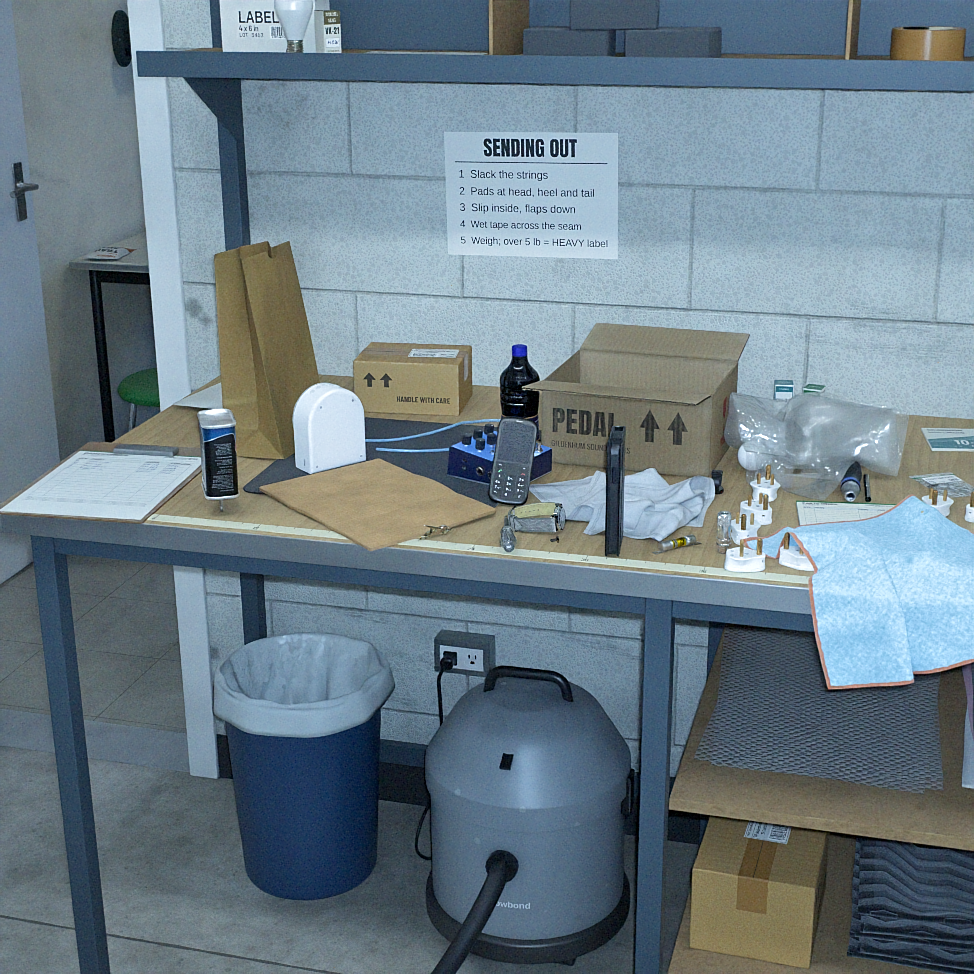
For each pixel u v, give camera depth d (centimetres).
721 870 231.3
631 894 284.4
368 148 272.0
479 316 276.6
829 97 248.7
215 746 321.6
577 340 273.2
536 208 267.1
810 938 229.8
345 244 279.0
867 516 214.8
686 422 230.0
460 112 265.5
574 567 200.9
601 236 265.7
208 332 292.0
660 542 204.7
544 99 261.0
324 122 272.6
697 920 234.6
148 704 355.5
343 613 304.2
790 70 222.6
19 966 266.2
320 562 210.7
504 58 232.9
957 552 203.7
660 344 252.0
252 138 277.1
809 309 260.6
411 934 273.7
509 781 249.1
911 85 218.9
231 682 282.2
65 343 466.0
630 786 258.9
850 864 257.4
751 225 258.6
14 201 410.9
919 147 247.6
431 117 267.2
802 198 255.0
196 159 281.3
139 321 509.2
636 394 223.8
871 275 256.1
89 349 479.9
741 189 257.1
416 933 273.9
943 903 237.3
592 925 260.5
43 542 226.0
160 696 359.2
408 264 277.0
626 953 268.1
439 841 261.8
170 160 281.4
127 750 335.6
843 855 259.9
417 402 262.9
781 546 201.4
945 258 252.0
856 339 260.1
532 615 293.3
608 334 256.7
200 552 219.9
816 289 259.2
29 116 437.3
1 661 377.1
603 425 234.6
